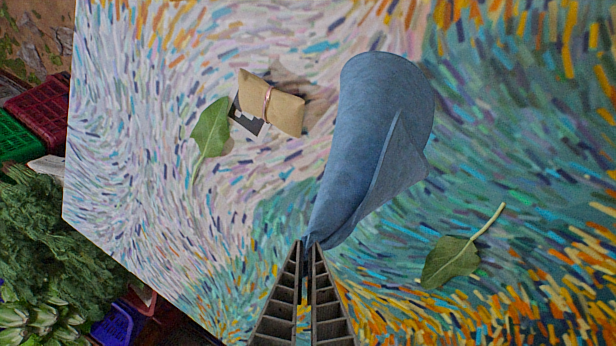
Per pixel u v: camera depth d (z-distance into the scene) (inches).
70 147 37.98
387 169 10.15
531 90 19.73
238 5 24.06
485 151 22.07
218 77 27.12
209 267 37.71
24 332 67.50
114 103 32.57
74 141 37.26
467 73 20.59
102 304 59.37
